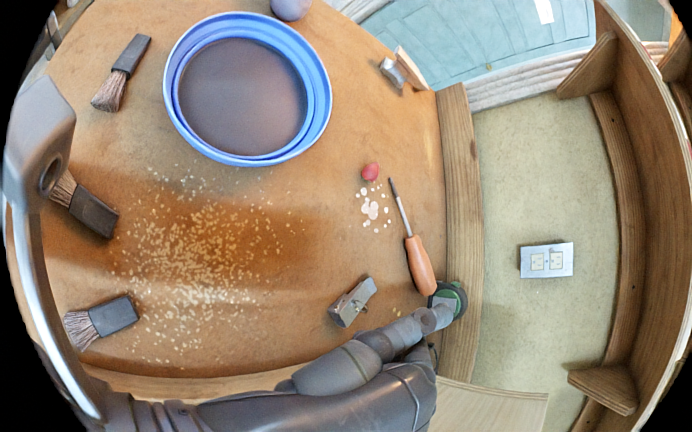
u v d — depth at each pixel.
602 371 0.139
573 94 0.294
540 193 0.371
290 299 0.207
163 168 0.137
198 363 0.124
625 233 0.202
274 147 0.215
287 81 0.231
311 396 0.057
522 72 0.402
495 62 1.378
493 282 0.413
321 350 0.219
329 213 0.259
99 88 0.079
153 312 0.110
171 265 0.132
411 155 0.407
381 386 0.066
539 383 0.255
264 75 0.208
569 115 0.326
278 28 0.202
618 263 0.212
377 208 0.319
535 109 0.390
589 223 0.280
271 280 0.197
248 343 0.165
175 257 0.136
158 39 0.120
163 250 0.129
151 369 0.088
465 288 0.414
